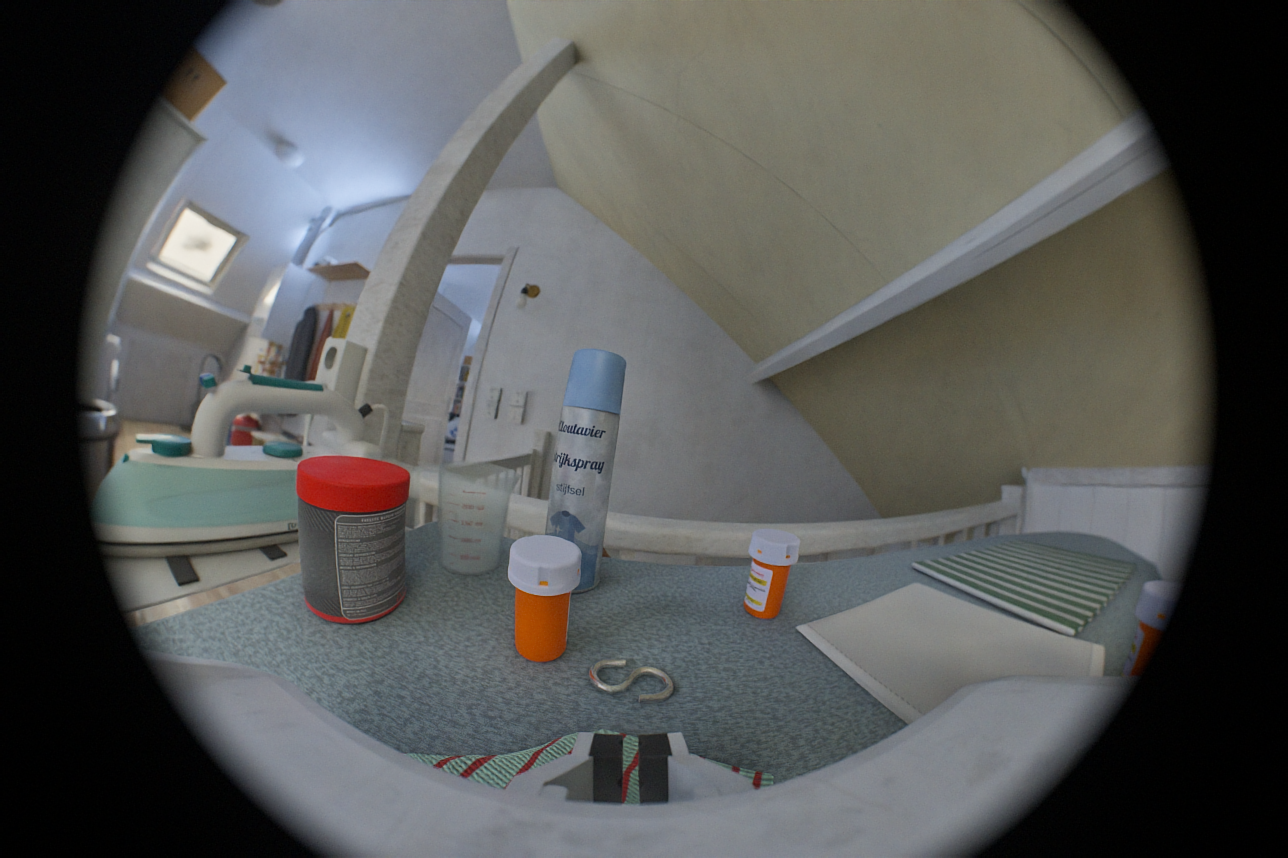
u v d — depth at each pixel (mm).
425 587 142
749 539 323
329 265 1177
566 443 216
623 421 1341
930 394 611
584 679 104
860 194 441
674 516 1271
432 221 366
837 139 384
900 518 368
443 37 507
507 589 176
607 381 229
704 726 78
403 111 825
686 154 725
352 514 93
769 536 199
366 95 634
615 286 1466
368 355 307
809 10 193
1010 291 275
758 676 111
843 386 958
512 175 1467
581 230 1528
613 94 674
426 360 1986
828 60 258
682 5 300
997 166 174
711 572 262
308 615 64
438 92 783
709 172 726
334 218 1486
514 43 627
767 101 419
